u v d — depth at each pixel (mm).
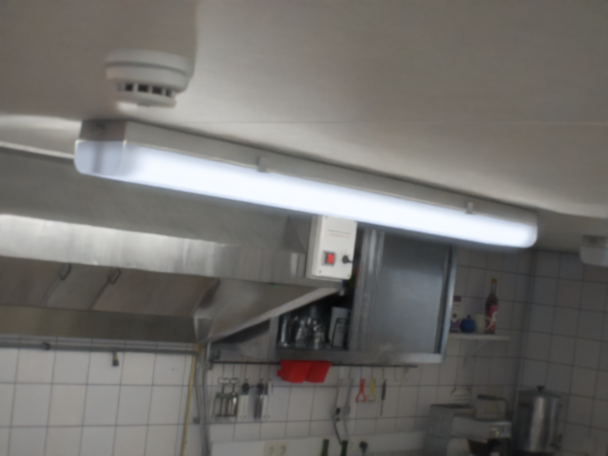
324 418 5129
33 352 3939
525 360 6325
